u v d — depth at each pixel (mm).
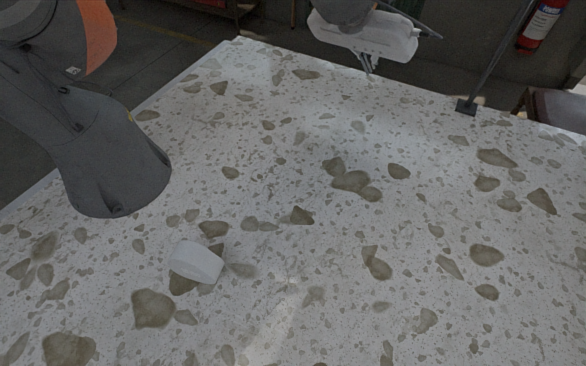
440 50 2536
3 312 571
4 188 1724
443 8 2318
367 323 569
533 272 635
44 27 366
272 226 692
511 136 886
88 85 2321
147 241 664
